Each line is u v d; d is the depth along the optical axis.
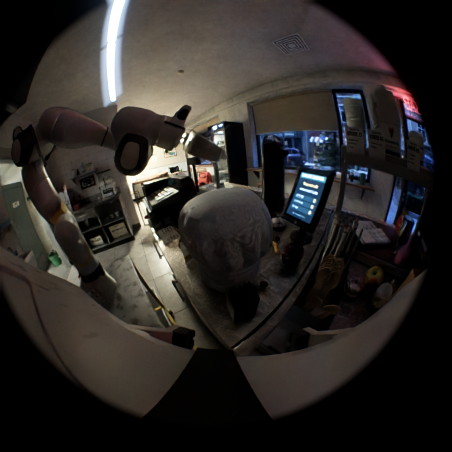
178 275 0.395
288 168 2.473
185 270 0.415
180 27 0.450
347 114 0.194
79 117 0.172
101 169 1.984
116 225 2.020
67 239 0.227
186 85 1.872
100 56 0.429
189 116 4.020
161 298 1.097
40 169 0.164
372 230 0.255
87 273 0.314
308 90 1.371
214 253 0.244
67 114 0.140
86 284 0.310
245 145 3.020
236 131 2.757
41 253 1.046
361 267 0.209
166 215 0.759
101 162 1.950
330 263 0.158
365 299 0.111
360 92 0.561
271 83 1.767
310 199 0.373
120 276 0.489
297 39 0.427
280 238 0.495
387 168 0.112
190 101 2.721
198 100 2.732
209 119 3.846
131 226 2.399
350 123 0.198
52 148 0.197
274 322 0.201
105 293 0.352
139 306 0.351
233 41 0.738
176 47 0.783
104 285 0.365
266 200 0.770
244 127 2.830
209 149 0.276
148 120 0.244
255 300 0.207
